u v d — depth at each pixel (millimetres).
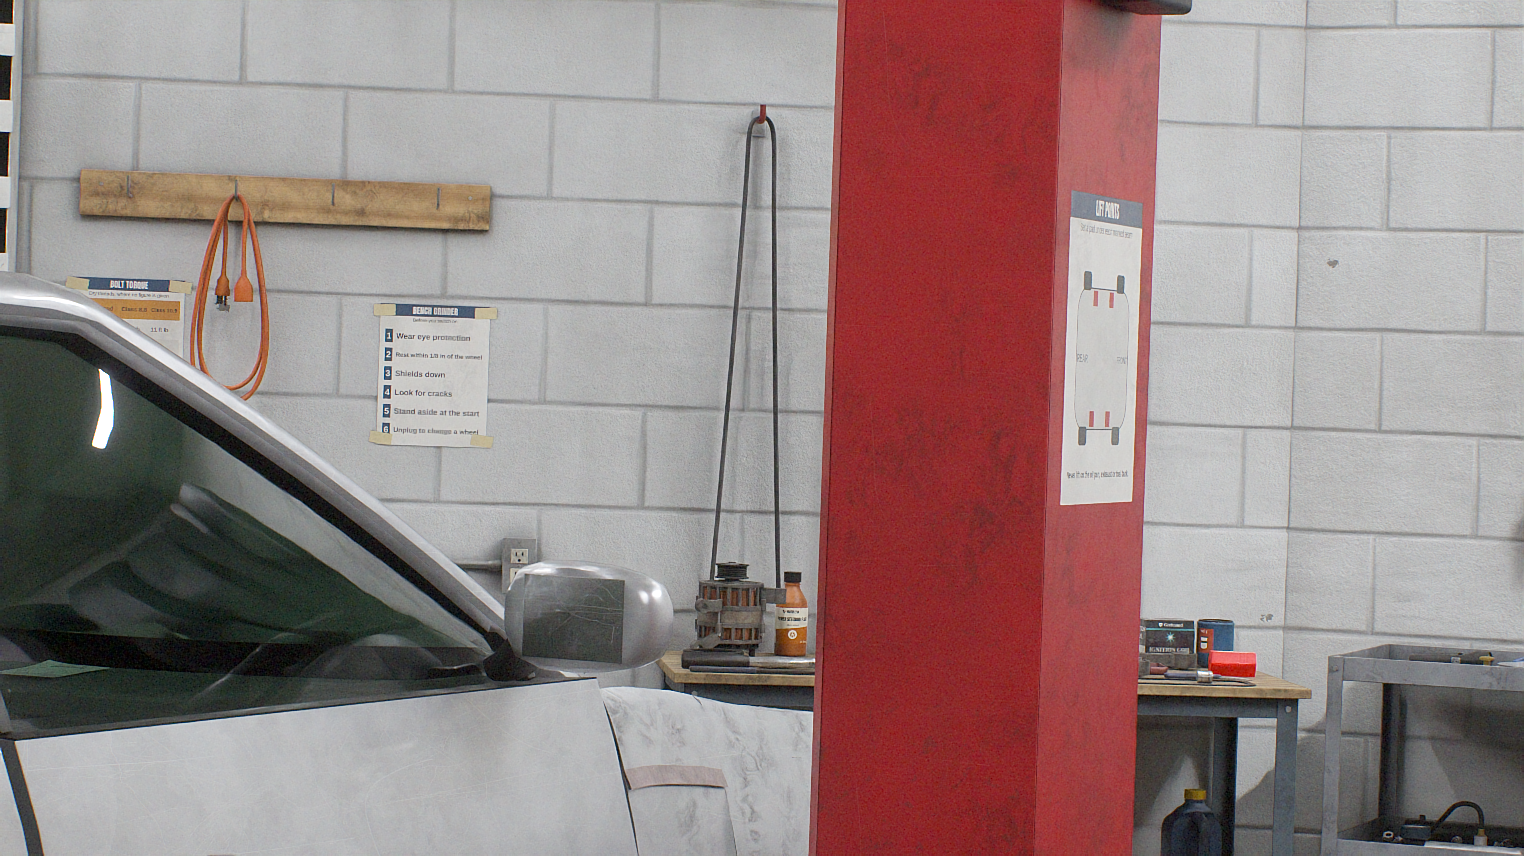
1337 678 6985
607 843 4097
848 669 3205
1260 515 7514
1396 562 7428
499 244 7342
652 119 7370
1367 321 7452
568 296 7358
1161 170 7481
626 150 7366
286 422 7303
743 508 7402
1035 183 3138
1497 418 7347
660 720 4299
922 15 3179
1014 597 3144
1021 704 3141
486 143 7336
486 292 7341
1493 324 7352
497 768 3907
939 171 3172
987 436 3154
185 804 3358
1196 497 7499
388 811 3682
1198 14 7484
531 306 7351
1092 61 3207
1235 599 7511
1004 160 3149
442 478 7338
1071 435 3191
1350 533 7469
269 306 7296
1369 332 7454
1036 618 3136
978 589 3157
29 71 7240
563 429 7361
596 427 7368
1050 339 3133
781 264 7402
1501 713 7344
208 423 3732
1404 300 7422
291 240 7299
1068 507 3192
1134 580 3370
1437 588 7395
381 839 3657
